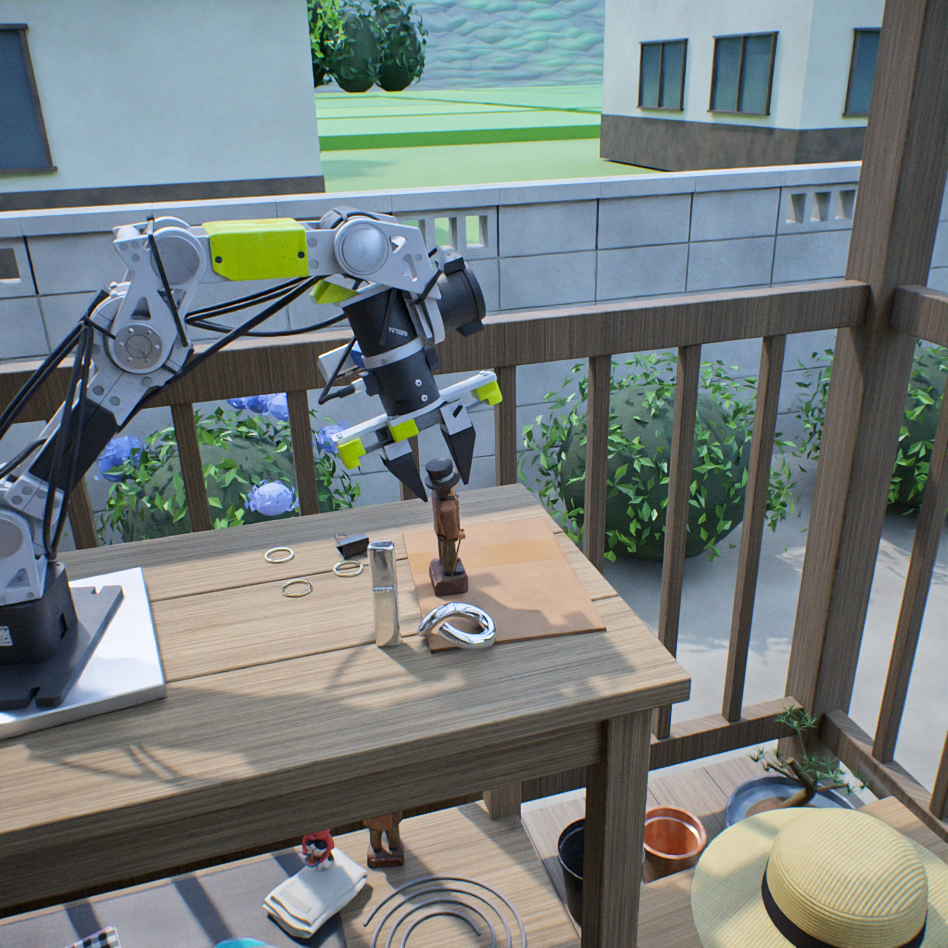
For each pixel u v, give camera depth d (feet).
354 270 2.484
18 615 2.505
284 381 3.529
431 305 2.626
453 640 2.652
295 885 3.847
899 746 7.778
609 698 2.520
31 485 2.409
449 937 3.707
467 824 4.262
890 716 4.629
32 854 2.264
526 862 4.050
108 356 2.395
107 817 2.176
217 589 3.092
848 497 4.564
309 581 3.105
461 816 4.309
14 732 2.402
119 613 2.860
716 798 5.270
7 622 2.514
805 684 5.145
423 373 2.705
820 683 5.046
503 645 2.750
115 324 2.323
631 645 2.736
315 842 3.855
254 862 4.082
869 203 4.115
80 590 2.937
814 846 3.438
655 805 5.230
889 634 9.303
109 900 3.907
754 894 3.641
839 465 4.581
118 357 2.352
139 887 3.969
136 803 2.188
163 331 2.371
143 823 2.214
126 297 2.307
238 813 2.407
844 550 4.699
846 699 5.166
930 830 4.000
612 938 3.037
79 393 2.440
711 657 9.008
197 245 2.320
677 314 3.939
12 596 2.498
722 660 8.959
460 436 2.828
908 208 3.998
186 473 3.574
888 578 10.313
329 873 3.896
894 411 4.432
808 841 3.466
